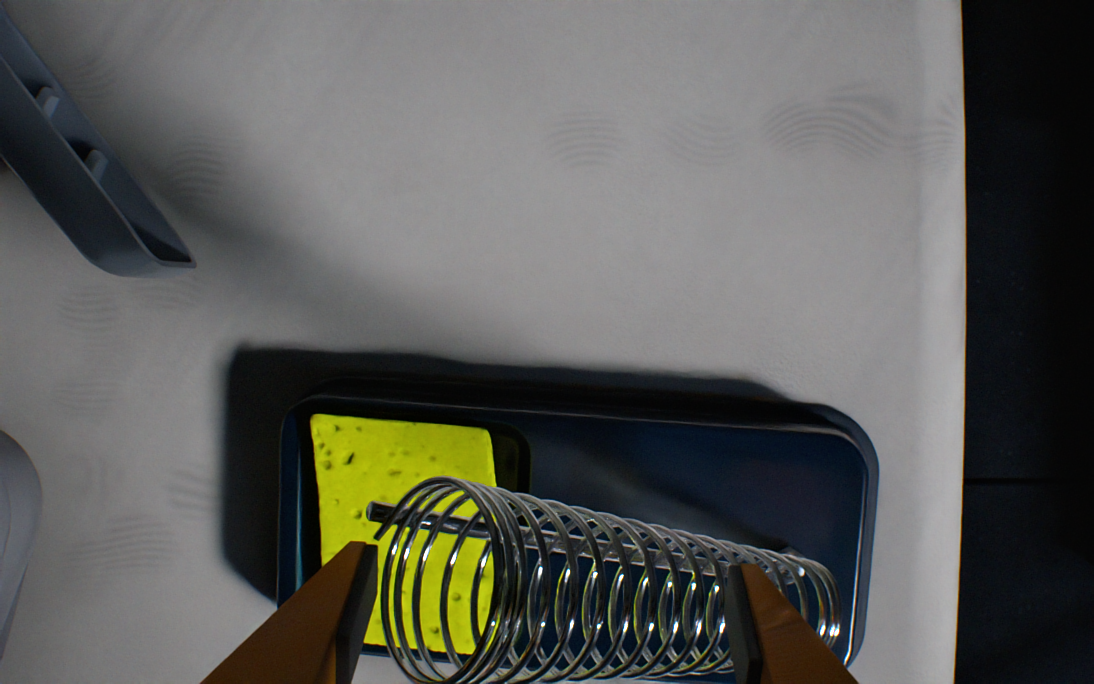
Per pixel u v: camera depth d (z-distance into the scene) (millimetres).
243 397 326
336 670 201
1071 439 1017
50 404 332
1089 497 1004
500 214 317
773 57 308
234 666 185
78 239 293
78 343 330
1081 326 1013
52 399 332
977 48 1013
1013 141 1013
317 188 322
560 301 316
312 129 321
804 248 309
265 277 324
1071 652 1023
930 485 309
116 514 331
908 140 305
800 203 309
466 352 319
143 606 331
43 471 333
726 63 309
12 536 303
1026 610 1026
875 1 305
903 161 306
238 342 325
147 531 330
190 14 324
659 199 312
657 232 313
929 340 307
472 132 317
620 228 314
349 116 320
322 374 323
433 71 317
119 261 291
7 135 295
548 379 317
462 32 316
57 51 328
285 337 324
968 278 1022
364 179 320
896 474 309
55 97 316
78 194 292
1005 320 1020
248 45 322
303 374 324
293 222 323
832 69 307
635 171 313
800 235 309
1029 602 1026
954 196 308
